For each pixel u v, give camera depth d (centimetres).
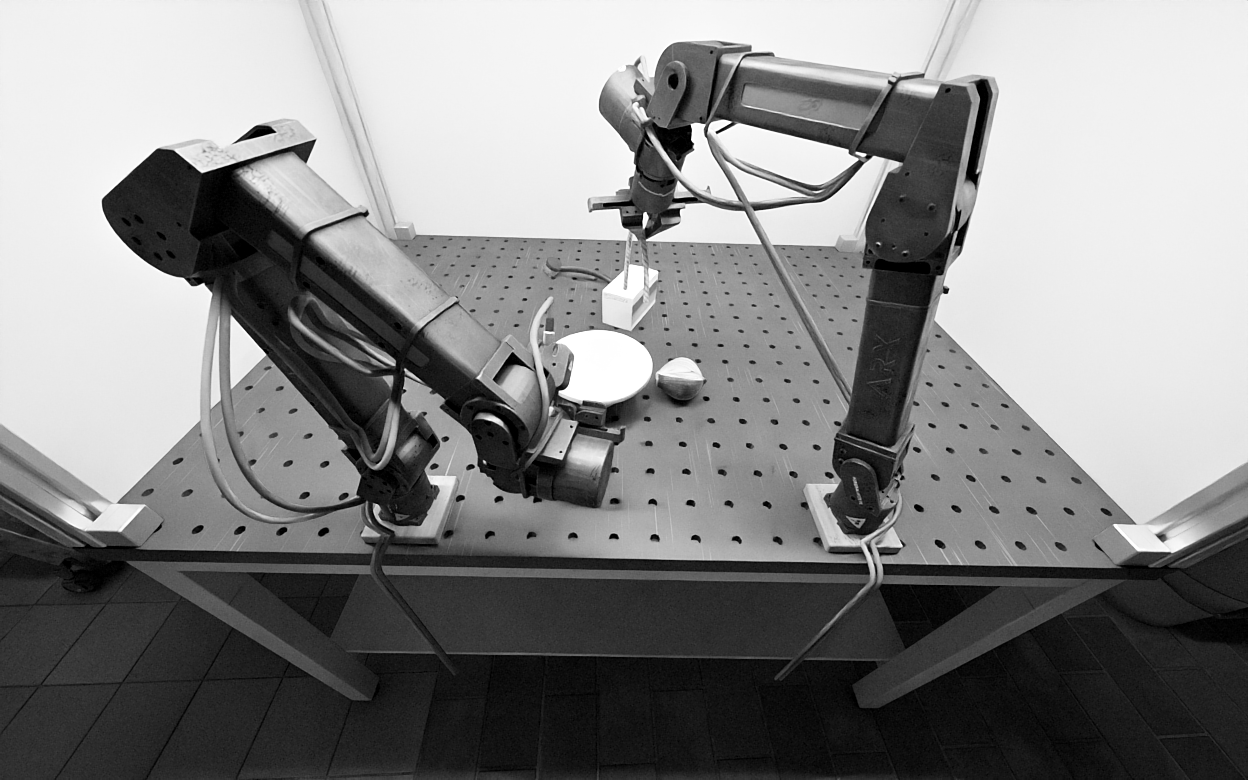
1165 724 107.7
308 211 27.2
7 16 44.0
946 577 56.4
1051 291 68.1
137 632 117.0
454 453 62.2
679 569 53.1
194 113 63.7
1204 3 51.0
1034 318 70.7
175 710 104.6
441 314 31.6
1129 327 57.7
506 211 114.6
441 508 53.6
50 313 47.9
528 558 51.2
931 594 130.3
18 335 45.4
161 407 60.0
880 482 45.9
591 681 111.4
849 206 113.0
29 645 114.0
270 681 109.5
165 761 97.6
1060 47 67.6
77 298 50.3
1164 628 124.7
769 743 103.1
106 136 52.8
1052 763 101.4
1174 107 53.5
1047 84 69.5
